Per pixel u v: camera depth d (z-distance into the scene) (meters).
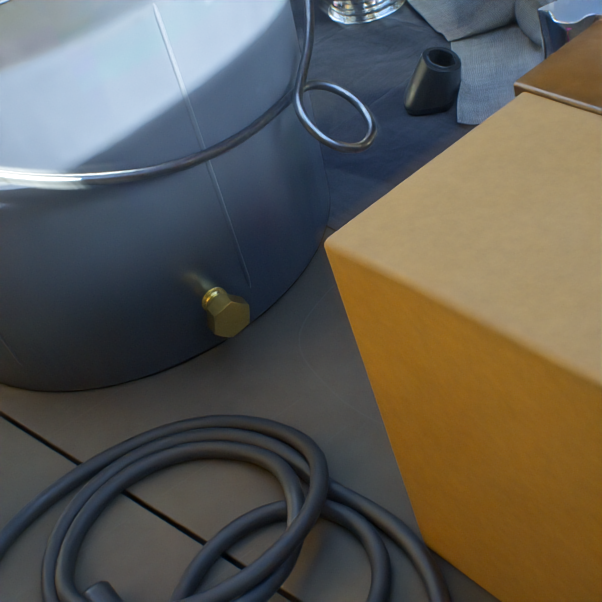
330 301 0.604
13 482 0.563
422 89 0.706
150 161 0.520
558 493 0.348
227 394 0.570
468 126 0.693
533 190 0.365
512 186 0.370
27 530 0.536
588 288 0.324
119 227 0.532
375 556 0.462
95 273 0.545
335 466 0.515
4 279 0.545
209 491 0.524
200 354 0.599
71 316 0.561
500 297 0.331
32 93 0.478
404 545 0.464
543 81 0.408
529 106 0.402
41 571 0.505
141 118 0.506
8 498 0.555
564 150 0.377
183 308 0.574
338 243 0.372
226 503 0.515
